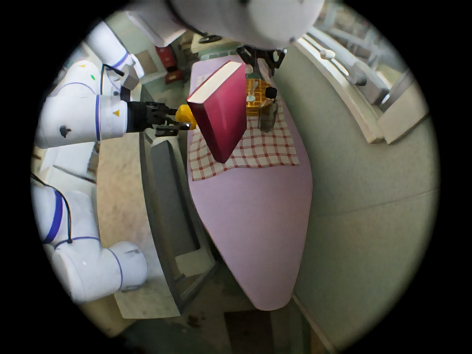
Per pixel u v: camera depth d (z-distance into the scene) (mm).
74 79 143
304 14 58
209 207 366
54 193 196
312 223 499
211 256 977
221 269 1056
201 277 686
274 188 369
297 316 838
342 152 288
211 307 937
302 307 562
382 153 173
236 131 368
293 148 404
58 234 182
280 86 582
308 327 660
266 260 310
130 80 171
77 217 254
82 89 156
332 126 306
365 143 210
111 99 192
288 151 401
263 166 390
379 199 189
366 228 223
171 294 369
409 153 118
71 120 138
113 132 218
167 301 359
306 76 354
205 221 355
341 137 281
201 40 752
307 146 467
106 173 557
